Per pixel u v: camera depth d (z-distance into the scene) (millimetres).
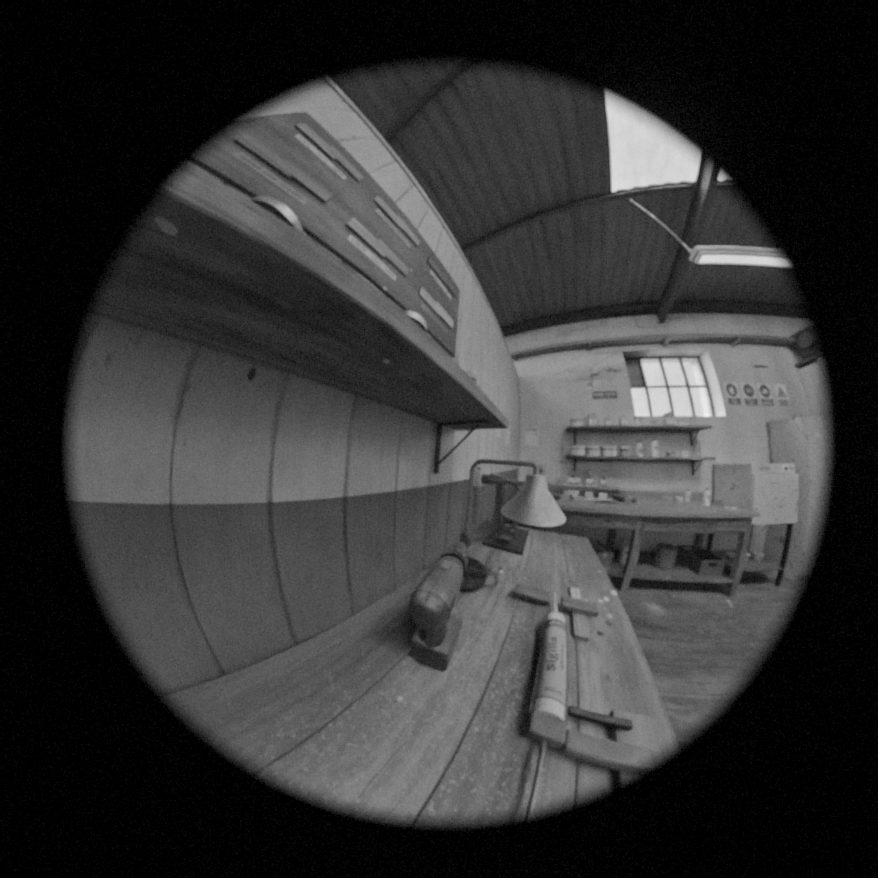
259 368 153
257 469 158
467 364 765
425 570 466
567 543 620
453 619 223
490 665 161
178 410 69
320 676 97
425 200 400
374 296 101
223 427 119
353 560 282
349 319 107
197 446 90
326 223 154
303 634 153
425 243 429
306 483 223
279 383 182
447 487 613
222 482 116
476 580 405
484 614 291
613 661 103
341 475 281
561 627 194
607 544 1345
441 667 151
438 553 559
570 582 364
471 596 356
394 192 261
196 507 82
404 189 289
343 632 194
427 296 457
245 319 74
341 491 279
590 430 1680
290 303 77
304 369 182
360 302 93
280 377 182
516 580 416
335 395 267
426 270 451
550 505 326
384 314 113
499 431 1274
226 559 100
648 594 647
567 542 629
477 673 148
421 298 442
